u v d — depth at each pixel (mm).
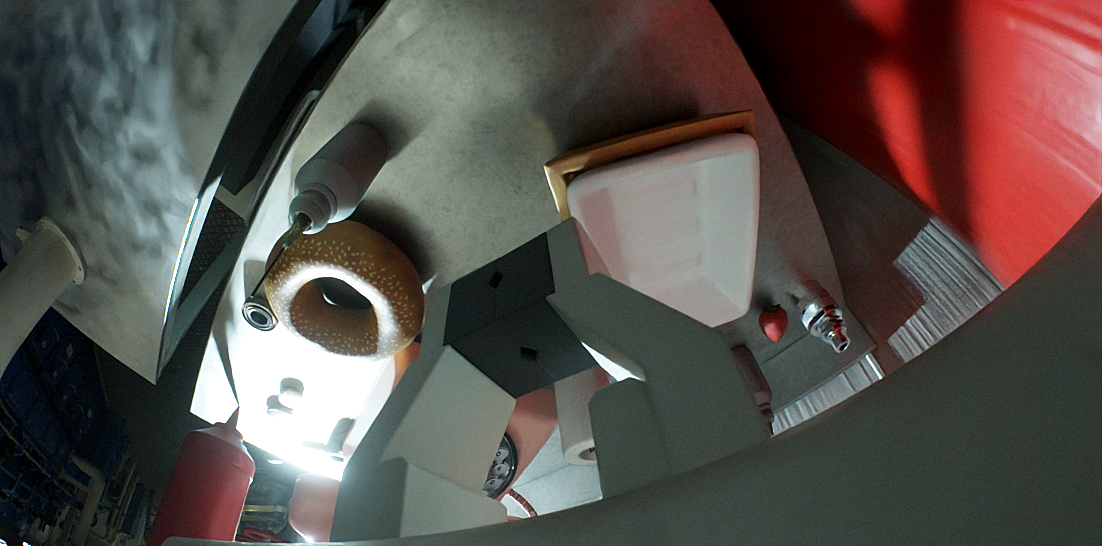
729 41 154
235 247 801
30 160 213
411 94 165
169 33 200
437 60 156
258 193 302
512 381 62
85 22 157
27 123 184
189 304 632
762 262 248
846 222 333
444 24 146
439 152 185
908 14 74
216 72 236
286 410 323
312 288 211
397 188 196
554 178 160
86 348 1448
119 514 2776
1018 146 55
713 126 148
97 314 392
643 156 153
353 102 163
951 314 211
